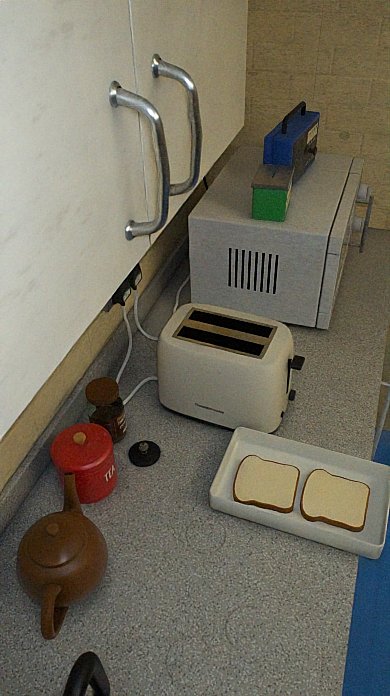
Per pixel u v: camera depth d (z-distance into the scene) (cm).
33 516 100.1
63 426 111.7
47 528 81.5
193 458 109.0
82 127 43.1
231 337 107.1
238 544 94.8
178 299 149.9
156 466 107.8
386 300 146.8
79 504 94.2
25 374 42.2
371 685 158.9
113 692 78.1
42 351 43.9
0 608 87.6
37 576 80.4
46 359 44.7
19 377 41.5
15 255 38.1
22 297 39.8
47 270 42.3
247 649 81.9
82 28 40.5
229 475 105.3
